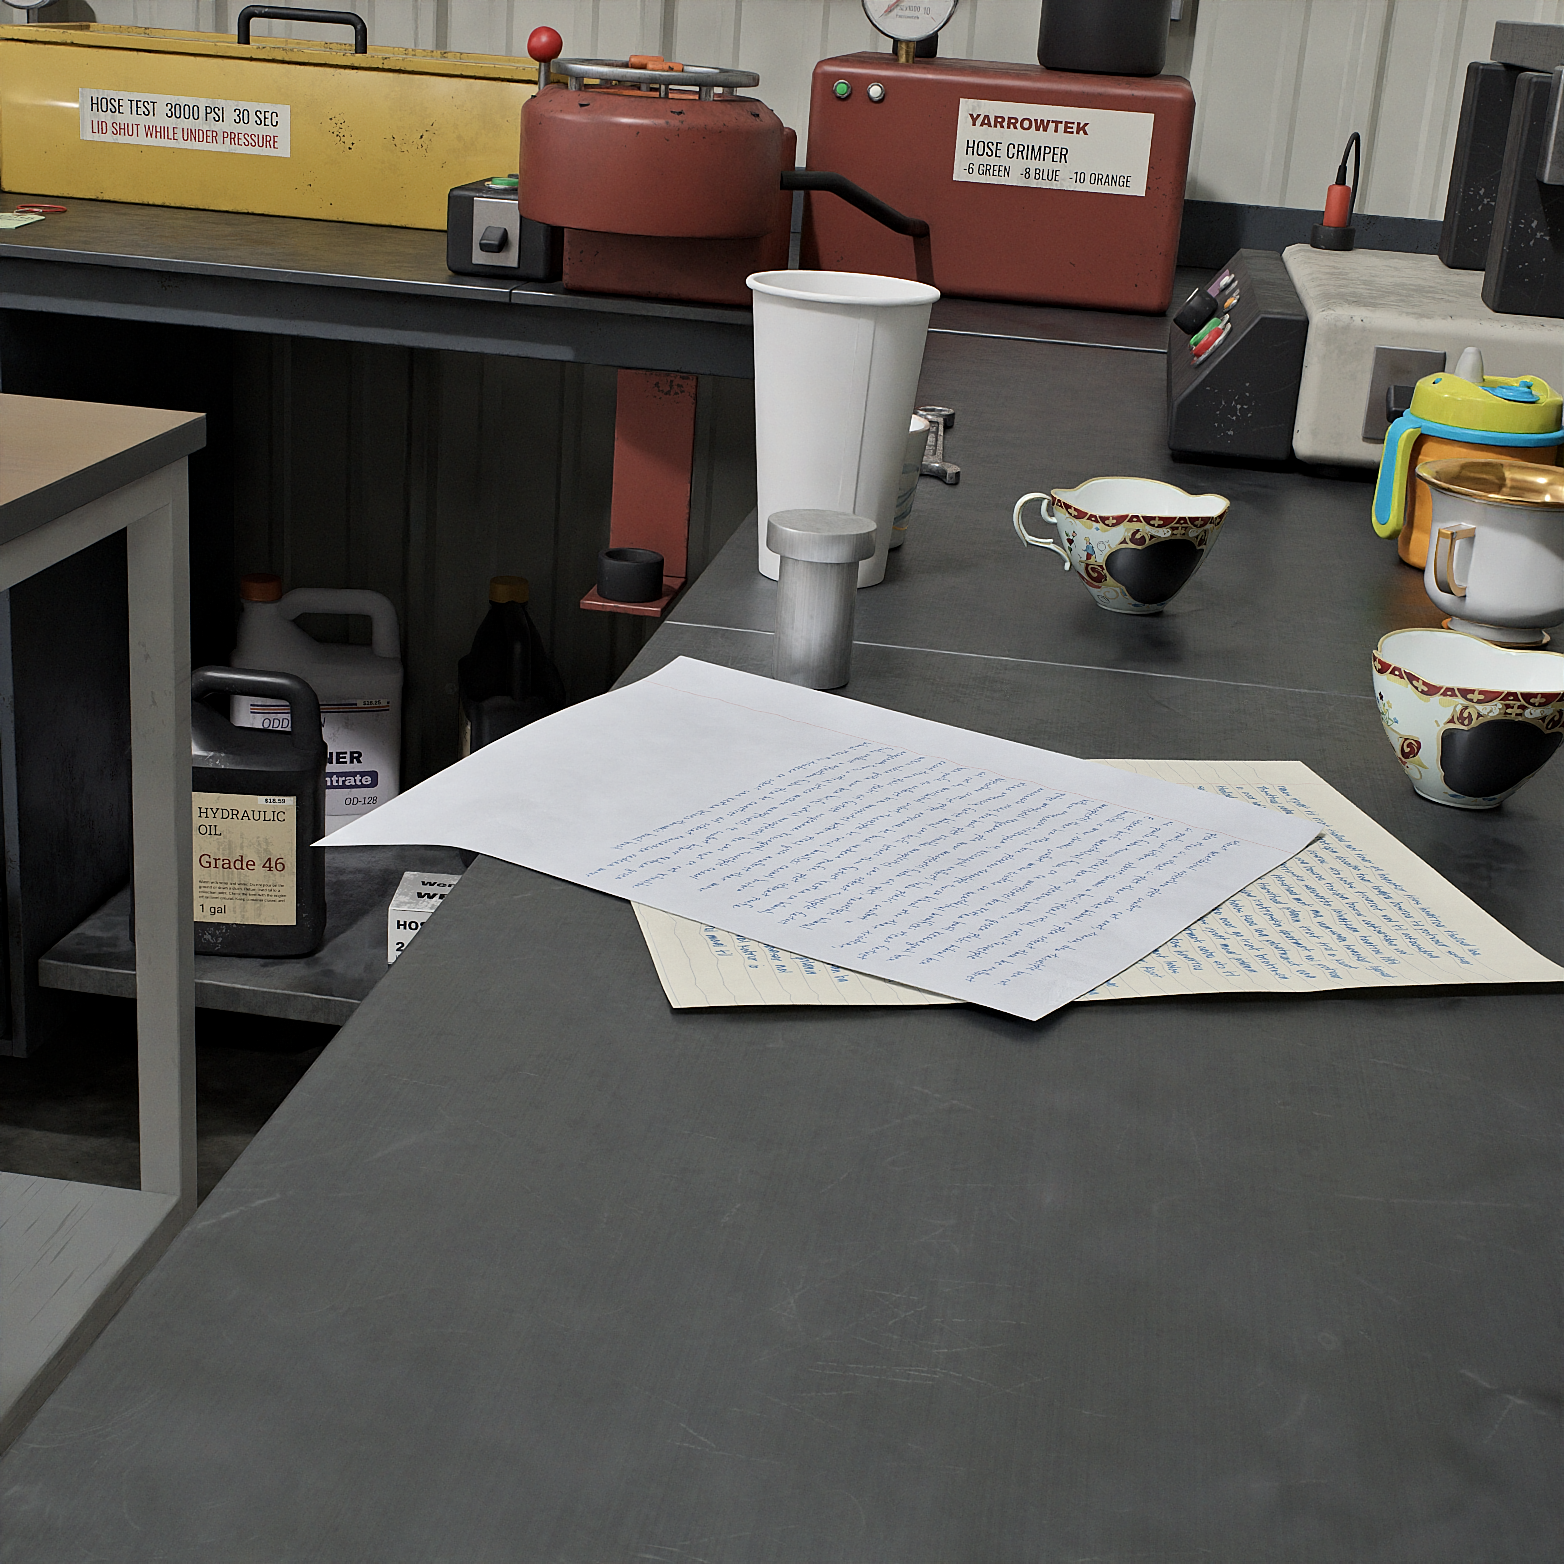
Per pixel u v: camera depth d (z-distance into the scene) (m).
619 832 0.785
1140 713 0.960
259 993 2.317
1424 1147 0.611
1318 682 1.022
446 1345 0.493
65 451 1.558
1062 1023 0.668
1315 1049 0.663
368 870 2.626
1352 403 1.433
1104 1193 0.575
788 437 1.093
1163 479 1.425
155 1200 1.861
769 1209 0.556
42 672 2.291
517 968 0.677
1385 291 1.519
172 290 2.086
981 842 0.797
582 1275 0.523
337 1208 0.543
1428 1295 0.540
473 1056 0.622
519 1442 0.463
